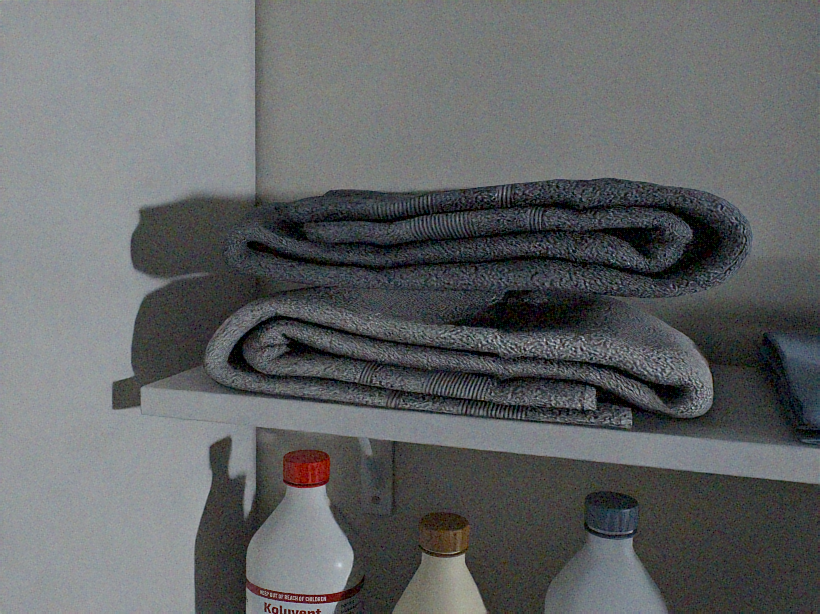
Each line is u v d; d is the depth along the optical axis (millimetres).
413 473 719
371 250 478
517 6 648
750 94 609
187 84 605
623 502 549
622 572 541
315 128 707
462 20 661
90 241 507
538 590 700
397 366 489
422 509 721
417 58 675
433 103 676
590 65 638
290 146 715
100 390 525
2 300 438
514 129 660
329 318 482
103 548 537
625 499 555
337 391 482
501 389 460
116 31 521
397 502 727
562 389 449
